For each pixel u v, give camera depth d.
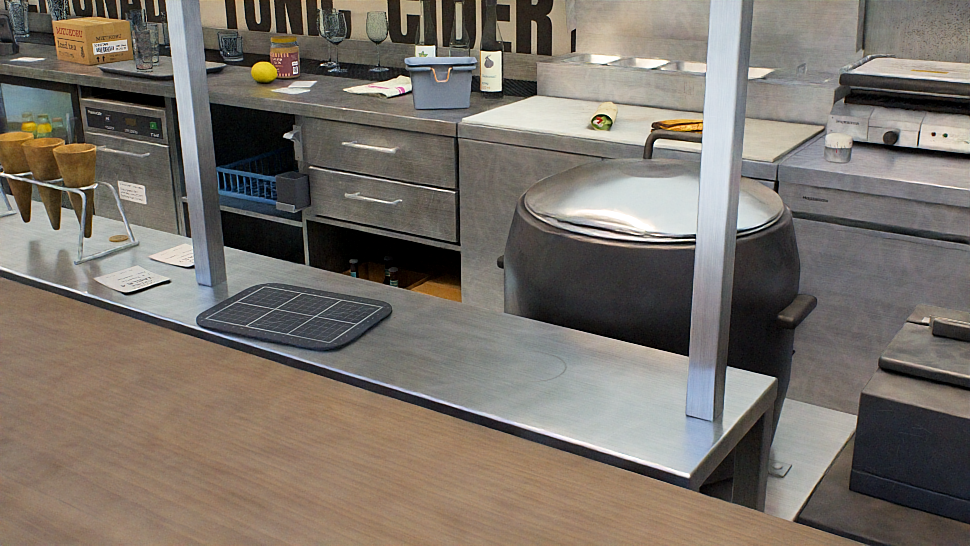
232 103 3.432
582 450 0.835
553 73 3.232
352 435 0.853
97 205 4.060
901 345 0.964
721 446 0.836
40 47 4.511
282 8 4.126
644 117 2.937
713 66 0.774
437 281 3.462
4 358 1.003
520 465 0.806
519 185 2.898
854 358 2.524
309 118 3.290
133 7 4.608
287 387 0.937
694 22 3.180
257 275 1.207
